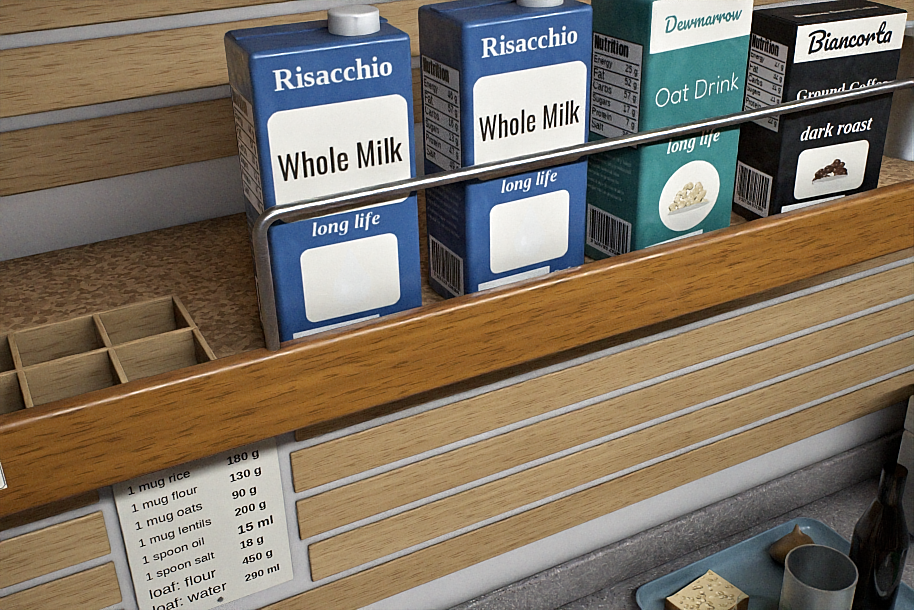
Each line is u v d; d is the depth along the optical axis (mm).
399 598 1122
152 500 919
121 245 797
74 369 593
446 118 631
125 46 754
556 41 618
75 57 741
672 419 1213
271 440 953
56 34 733
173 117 792
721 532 1330
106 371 603
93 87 755
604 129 700
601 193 722
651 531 1268
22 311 701
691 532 1300
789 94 738
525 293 641
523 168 644
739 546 1300
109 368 603
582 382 1116
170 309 661
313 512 1012
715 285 719
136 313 651
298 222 581
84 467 546
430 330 617
